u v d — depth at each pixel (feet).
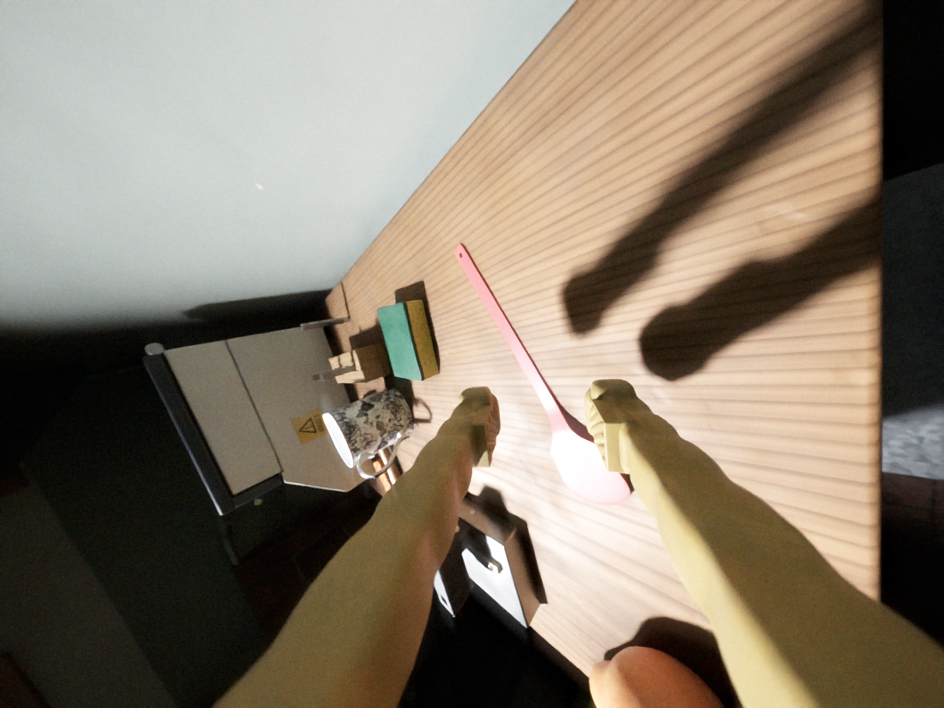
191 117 0.378
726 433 0.345
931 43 0.679
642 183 0.326
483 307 0.592
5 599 1.725
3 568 1.728
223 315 1.401
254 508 2.656
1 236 0.491
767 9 0.228
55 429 1.899
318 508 3.062
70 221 0.502
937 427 0.937
